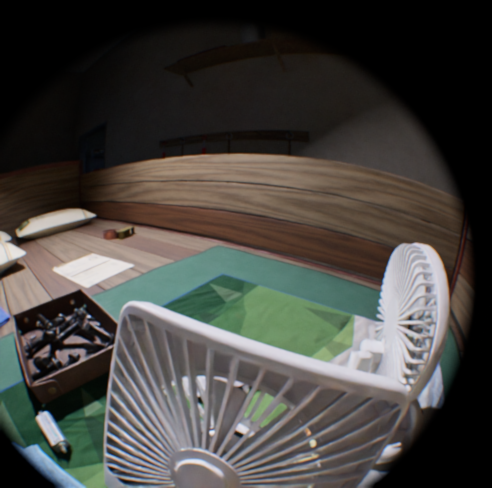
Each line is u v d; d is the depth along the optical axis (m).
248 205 0.952
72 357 0.339
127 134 2.845
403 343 0.156
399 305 0.180
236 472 0.106
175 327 0.141
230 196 0.987
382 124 1.165
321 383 0.101
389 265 0.237
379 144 1.263
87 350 0.390
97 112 3.147
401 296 0.177
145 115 2.536
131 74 2.414
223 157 0.939
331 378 0.099
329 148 1.544
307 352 0.417
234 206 0.992
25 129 2.793
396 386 0.082
